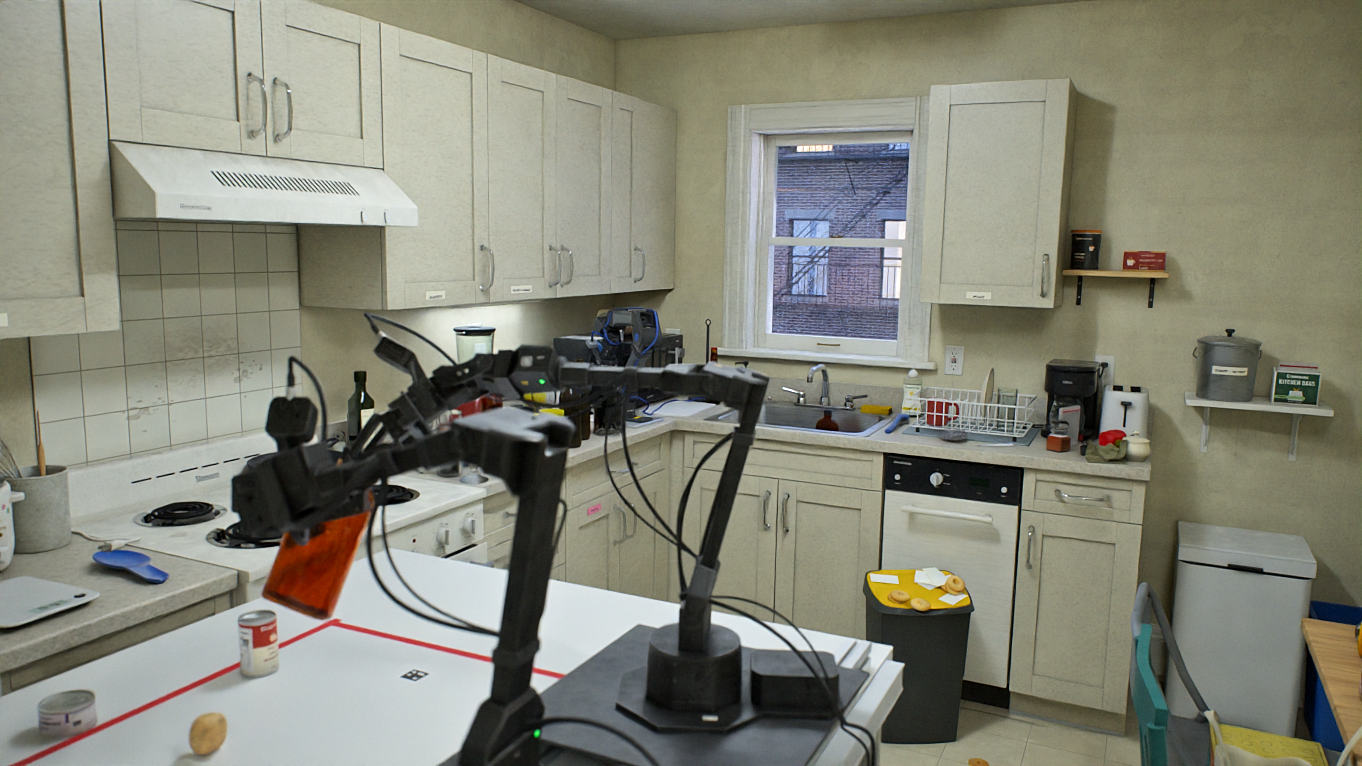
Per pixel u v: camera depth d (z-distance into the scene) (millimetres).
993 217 3391
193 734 1221
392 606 1749
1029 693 3244
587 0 3592
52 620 1667
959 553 3295
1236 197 3343
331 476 929
